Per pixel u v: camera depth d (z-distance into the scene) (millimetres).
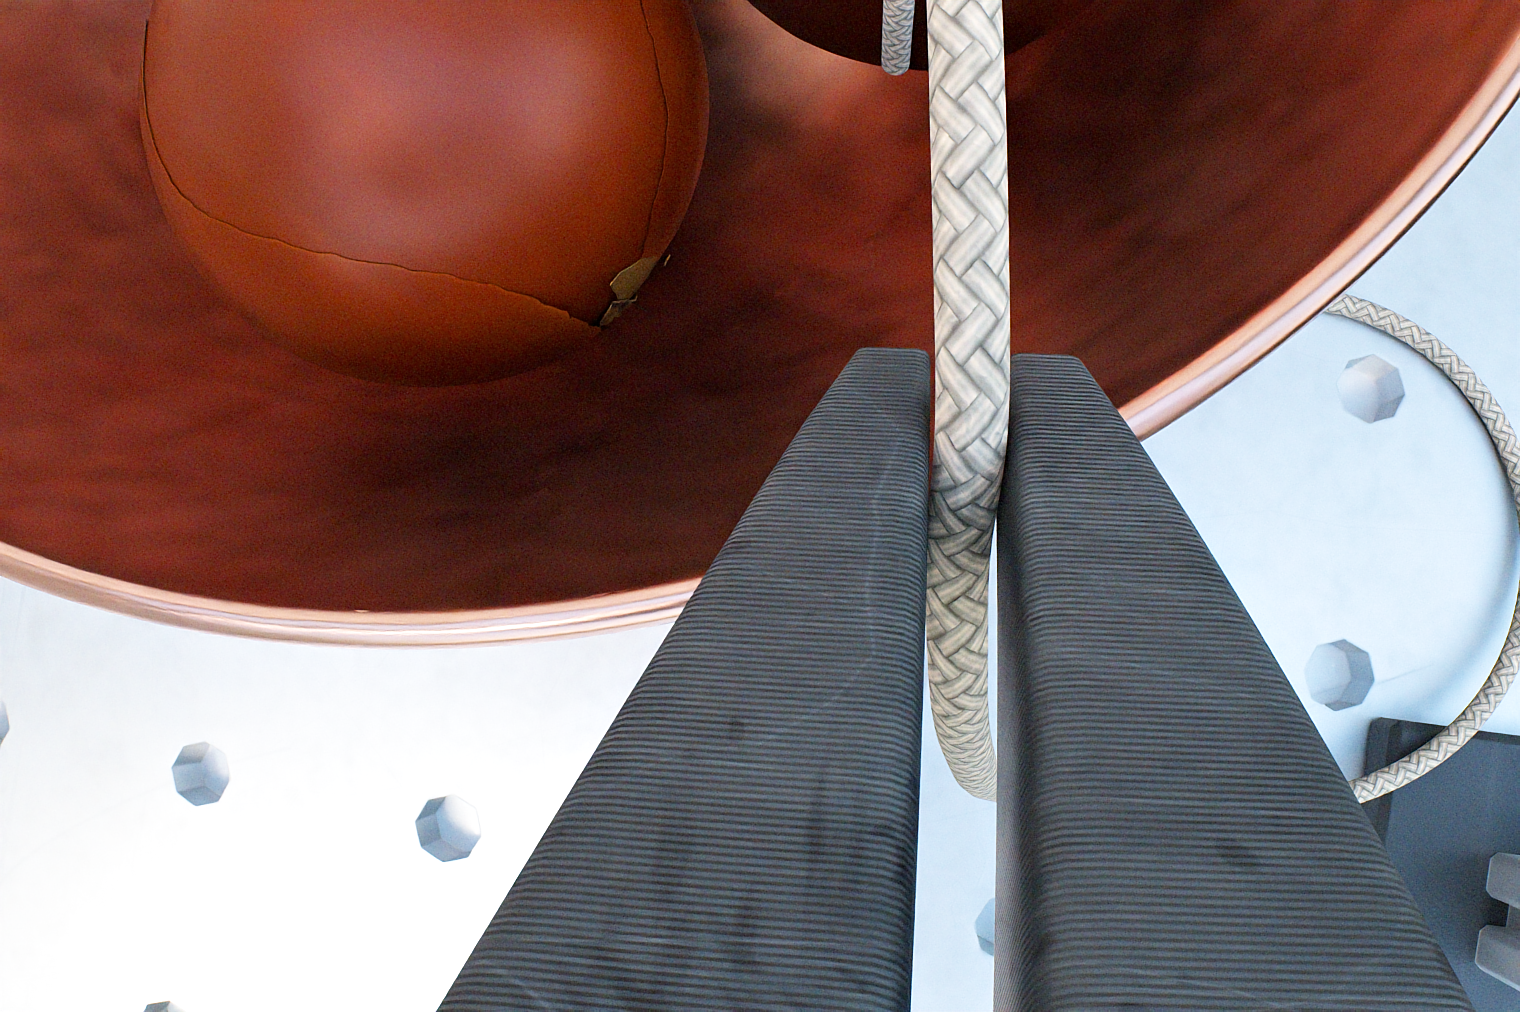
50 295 190
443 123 138
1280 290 125
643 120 152
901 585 63
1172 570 62
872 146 229
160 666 245
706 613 62
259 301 153
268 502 159
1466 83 126
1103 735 55
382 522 155
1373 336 227
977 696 86
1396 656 220
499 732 236
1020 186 198
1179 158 170
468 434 183
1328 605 222
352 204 140
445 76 137
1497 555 220
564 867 51
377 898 235
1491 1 132
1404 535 222
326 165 138
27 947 242
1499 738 206
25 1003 241
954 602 80
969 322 67
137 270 205
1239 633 59
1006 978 56
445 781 236
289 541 148
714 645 60
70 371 177
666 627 235
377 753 238
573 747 235
